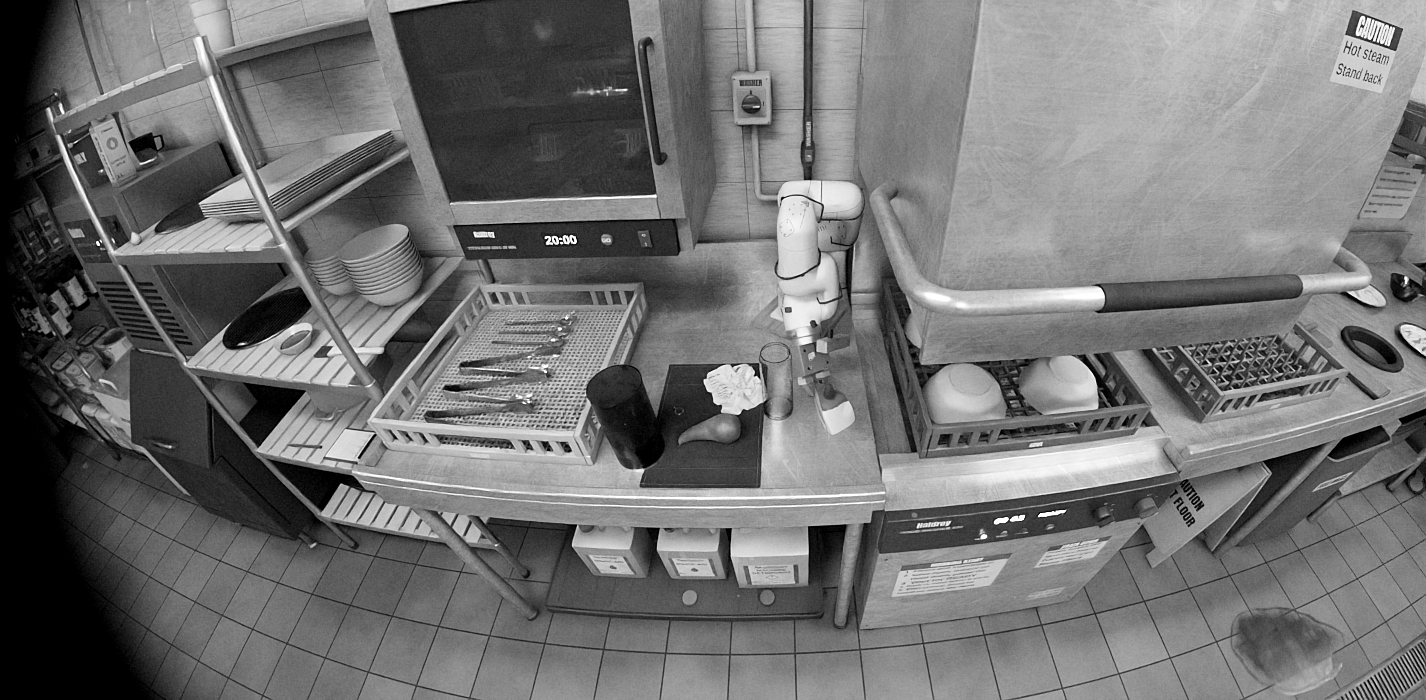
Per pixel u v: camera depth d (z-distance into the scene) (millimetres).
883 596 1037
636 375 836
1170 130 438
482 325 1179
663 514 806
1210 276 549
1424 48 380
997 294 466
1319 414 910
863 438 935
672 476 847
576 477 832
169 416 923
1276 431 853
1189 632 1179
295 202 745
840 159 1240
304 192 758
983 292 468
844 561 1031
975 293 466
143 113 928
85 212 680
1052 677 1134
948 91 466
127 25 770
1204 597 1267
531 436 803
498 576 1112
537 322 1193
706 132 1102
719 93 1129
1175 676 1073
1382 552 1227
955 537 870
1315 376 896
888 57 744
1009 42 389
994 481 879
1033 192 470
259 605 1035
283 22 902
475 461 838
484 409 915
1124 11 375
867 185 991
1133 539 1490
